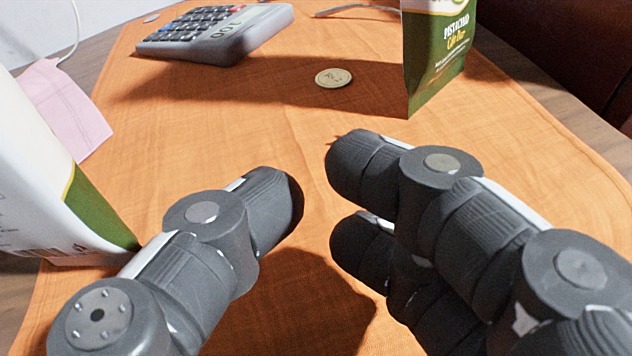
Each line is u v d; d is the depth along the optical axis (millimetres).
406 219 82
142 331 57
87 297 62
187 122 226
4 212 94
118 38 385
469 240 62
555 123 187
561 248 50
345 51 266
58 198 97
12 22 389
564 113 195
